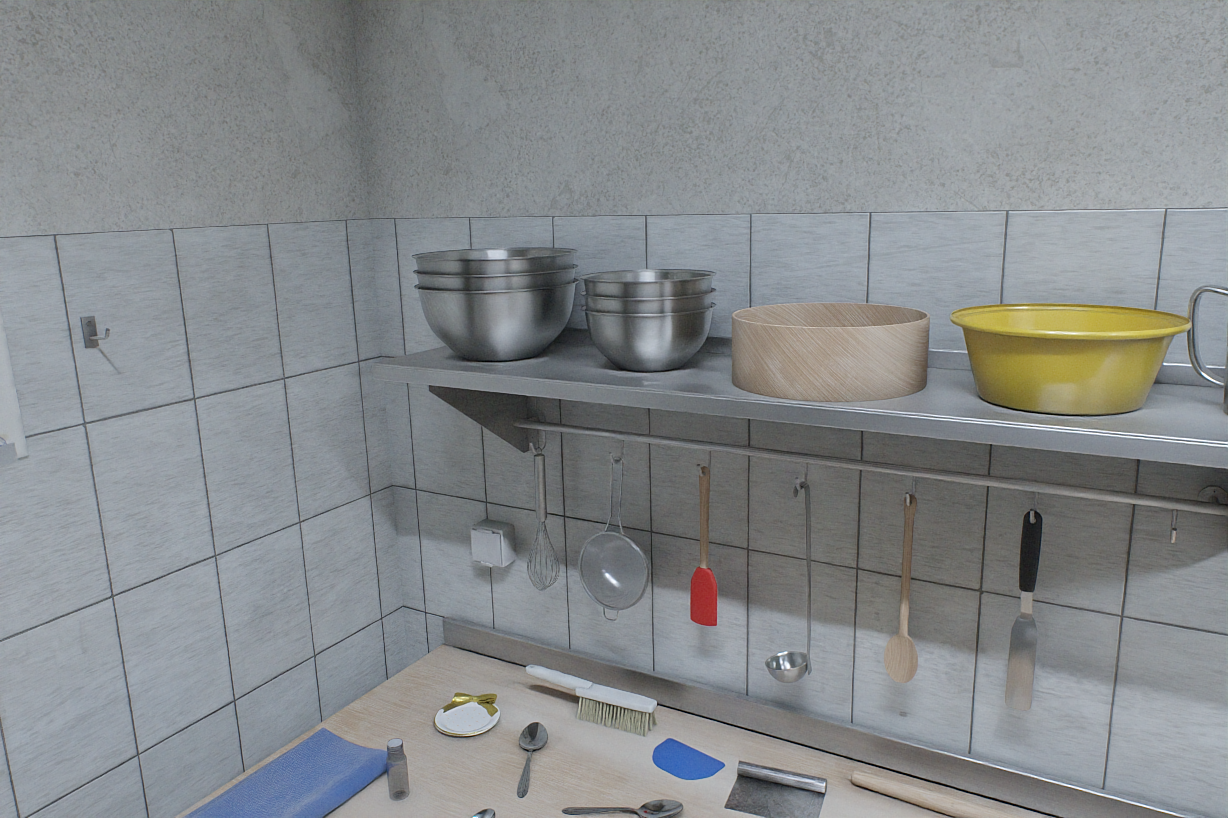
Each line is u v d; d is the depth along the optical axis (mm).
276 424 1812
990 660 1500
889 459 1514
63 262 1430
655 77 1580
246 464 1759
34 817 1471
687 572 1759
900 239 1432
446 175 1849
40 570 1443
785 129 1486
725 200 1563
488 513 1983
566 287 1575
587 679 1909
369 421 2030
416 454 2054
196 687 1709
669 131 1588
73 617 1495
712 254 1596
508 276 1494
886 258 1449
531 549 1842
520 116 1733
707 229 1591
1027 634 1407
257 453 1779
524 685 1911
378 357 2036
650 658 1846
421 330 1969
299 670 1922
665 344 1415
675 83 1564
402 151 1893
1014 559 1447
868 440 1525
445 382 1541
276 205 1764
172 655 1659
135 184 1518
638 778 1598
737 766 1591
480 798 1556
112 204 1488
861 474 1544
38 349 1409
